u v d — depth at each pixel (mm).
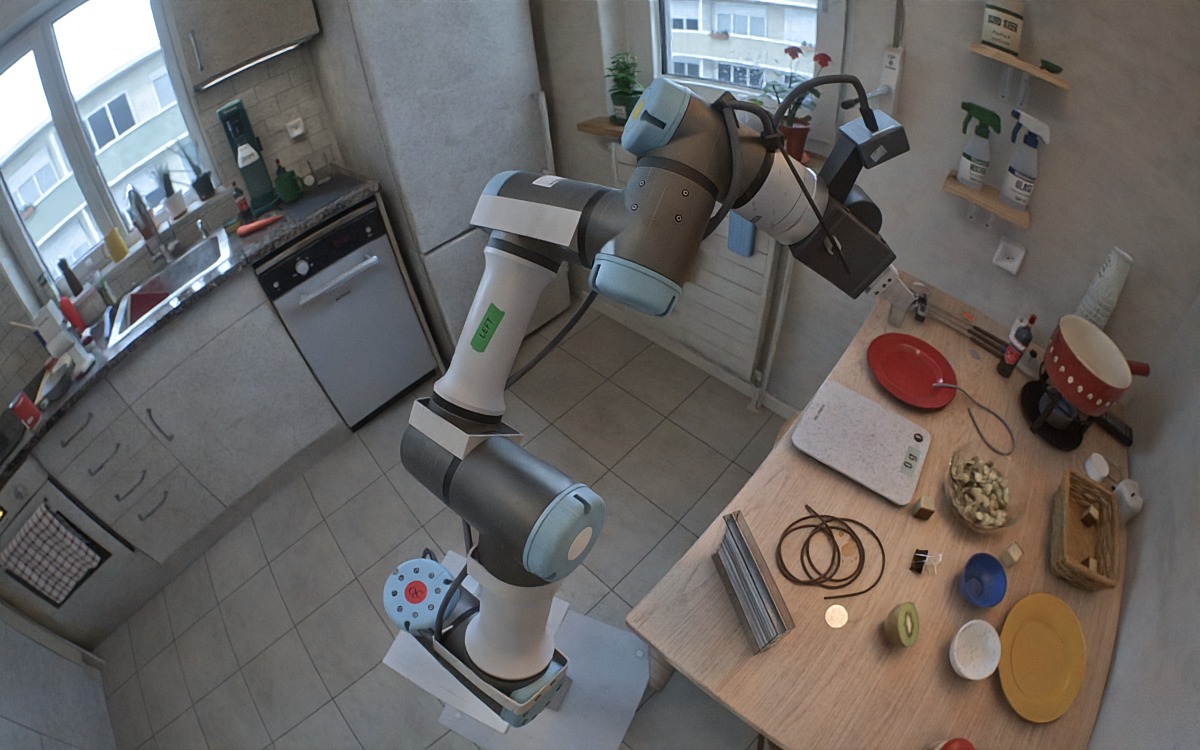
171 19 795
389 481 1597
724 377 1781
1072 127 483
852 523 581
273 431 1406
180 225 1223
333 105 1365
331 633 1185
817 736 391
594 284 309
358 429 1783
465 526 375
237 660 1077
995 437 633
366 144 1317
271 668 1077
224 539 1418
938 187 818
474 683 396
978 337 804
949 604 465
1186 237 345
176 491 1156
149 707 863
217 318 1094
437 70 1153
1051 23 390
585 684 1071
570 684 1068
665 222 283
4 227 638
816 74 953
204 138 1153
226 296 1091
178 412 1088
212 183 1286
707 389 1781
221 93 1109
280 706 989
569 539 303
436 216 1430
